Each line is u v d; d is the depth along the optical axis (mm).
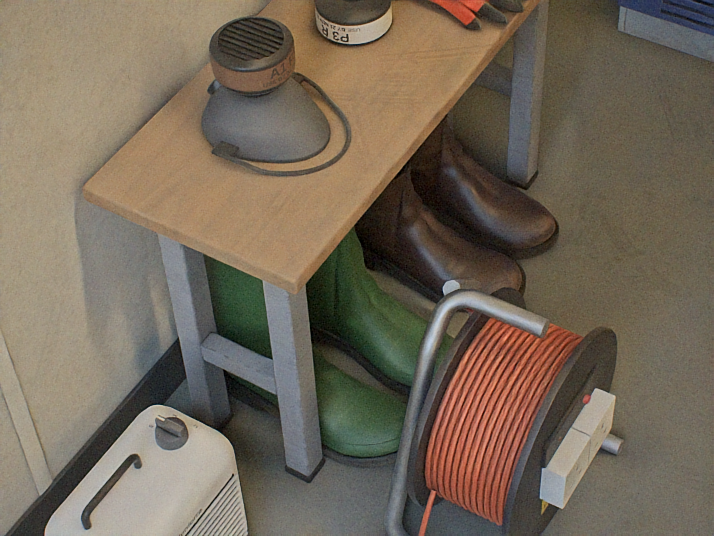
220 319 1833
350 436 1847
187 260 1665
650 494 1821
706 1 2275
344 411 1856
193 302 1715
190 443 1630
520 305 1757
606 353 1698
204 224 1528
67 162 1562
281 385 1726
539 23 1965
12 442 1673
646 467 1848
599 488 1830
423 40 1716
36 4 1420
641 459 1856
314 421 1791
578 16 2463
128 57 1589
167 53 1653
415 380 1634
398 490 1727
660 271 2069
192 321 1742
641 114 2292
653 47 2400
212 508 1637
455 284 1605
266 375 1733
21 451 1696
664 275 2064
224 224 1527
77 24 1488
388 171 1573
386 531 1775
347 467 1868
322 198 1547
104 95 1576
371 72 1681
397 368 1924
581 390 1642
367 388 1886
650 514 1801
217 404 1875
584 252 2100
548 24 2452
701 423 1890
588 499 1820
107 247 1694
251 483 1858
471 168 2097
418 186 2115
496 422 1595
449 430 1614
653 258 2086
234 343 1768
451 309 1598
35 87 1467
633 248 2101
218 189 1563
